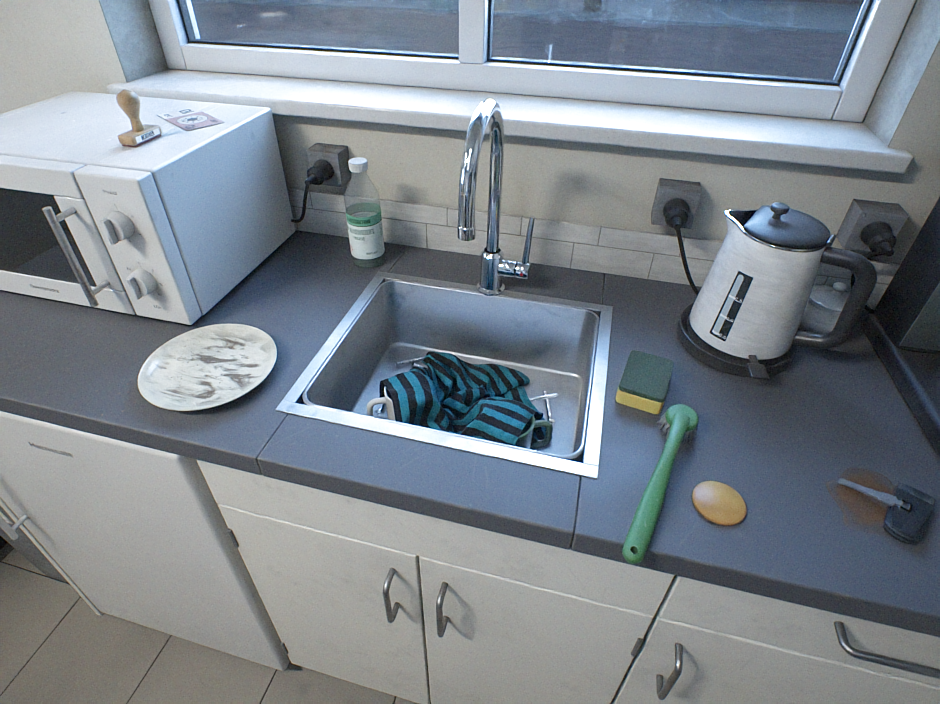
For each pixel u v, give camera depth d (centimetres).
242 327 89.6
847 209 90.3
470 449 71.8
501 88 105.0
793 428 75.3
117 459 84.4
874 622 61.3
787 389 81.4
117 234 78.9
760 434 74.4
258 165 100.5
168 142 85.9
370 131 104.0
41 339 89.7
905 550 60.9
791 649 68.8
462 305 103.4
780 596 59.6
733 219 77.9
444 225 110.2
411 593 86.8
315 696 128.3
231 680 130.8
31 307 96.9
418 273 106.6
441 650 97.4
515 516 64.2
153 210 78.4
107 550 110.0
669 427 75.3
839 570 59.0
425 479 68.2
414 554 79.0
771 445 72.9
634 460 70.8
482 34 100.1
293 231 116.2
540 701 99.9
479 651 93.5
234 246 97.7
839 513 64.6
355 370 97.2
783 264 73.1
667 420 72.6
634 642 77.9
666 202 93.0
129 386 81.1
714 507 64.4
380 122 99.4
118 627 140.2
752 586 59.8
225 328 89.6
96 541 108.6
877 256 93.5
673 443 68.2
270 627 116.8
